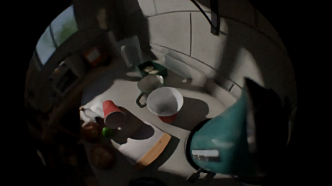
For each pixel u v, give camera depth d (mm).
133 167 173
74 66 445
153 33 382
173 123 260
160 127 257
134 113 299
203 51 234
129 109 312
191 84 347
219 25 119
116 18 567
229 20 83
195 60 294
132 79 419
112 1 306
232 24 86
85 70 669
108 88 410
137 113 298
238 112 64
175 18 206
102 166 147
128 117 292
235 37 109
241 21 57
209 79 274
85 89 460
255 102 82
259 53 75
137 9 282
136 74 441
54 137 768
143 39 522
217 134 88
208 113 261
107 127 236
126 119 274
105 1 251
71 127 1085
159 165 185
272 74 62
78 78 498
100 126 279
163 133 238
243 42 99
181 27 225
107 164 158
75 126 1055
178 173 162
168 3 155
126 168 181
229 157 51
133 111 305
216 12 87
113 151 217
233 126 63
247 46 96
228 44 142
